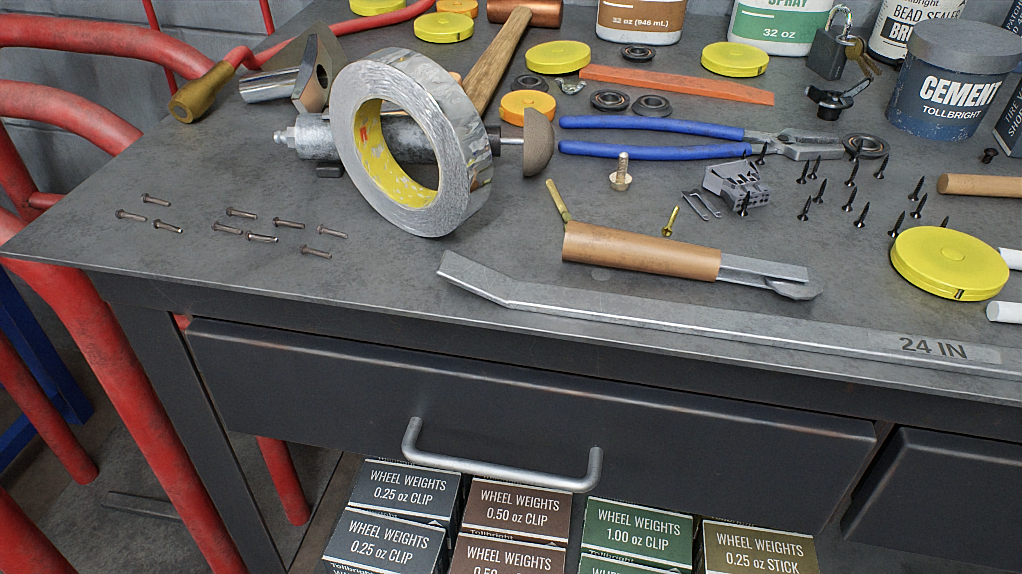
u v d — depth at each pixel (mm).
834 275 445
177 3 965
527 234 475
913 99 580
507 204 503
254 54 708
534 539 931
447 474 1001
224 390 541
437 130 399
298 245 461
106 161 1188
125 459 1364
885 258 459
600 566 898
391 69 394
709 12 834
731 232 480
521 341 455
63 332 1556
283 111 611
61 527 1252
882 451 492
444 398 493
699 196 509
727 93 639
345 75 423
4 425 1434
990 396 369
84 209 490
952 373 381
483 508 960
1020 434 423
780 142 561
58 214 485
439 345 474
